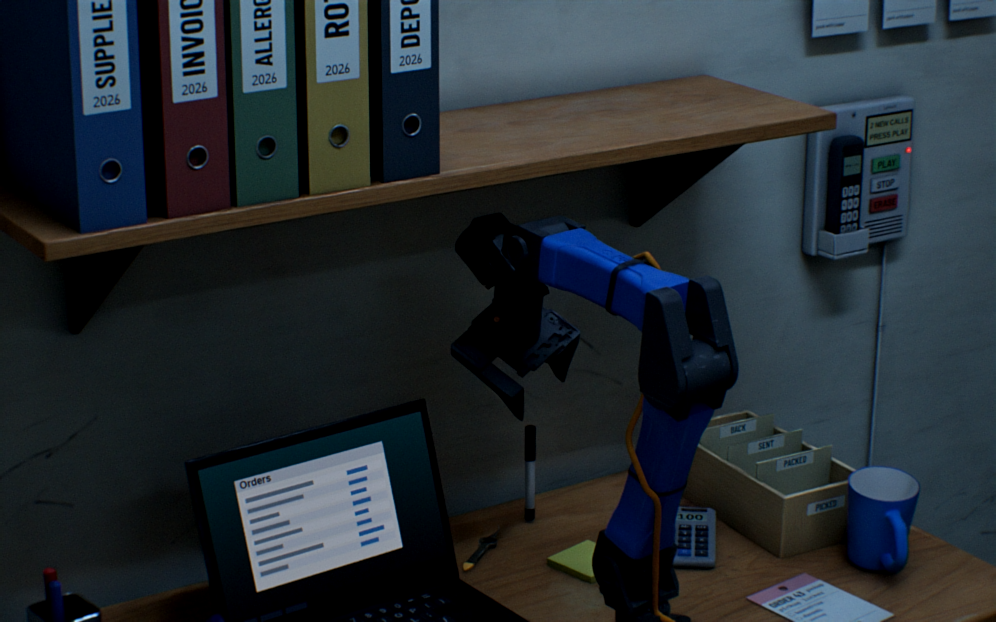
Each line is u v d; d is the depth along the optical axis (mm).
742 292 2838
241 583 2266
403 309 2529
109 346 2318
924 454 3153
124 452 2368
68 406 2310
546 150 2289
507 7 2487
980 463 3237
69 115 1946
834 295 2941
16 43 2055
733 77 2718
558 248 2190
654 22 2618
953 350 3121
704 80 2649
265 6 2016
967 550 3282
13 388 2265
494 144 2315
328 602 2329
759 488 2534
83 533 2367
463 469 2653
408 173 2167
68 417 2314
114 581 2409
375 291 2499
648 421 2137
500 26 2489
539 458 2719
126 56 1948
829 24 2754
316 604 2320
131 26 1942
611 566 2216
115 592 2414
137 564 2420
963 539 3268
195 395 2399
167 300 2343
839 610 2377
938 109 2954
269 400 2459
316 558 2323
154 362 2356
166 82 1980
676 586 2255
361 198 2135
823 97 2819
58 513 2341
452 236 2539
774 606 2388
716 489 2624
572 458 2751
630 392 2775
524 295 2274
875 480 2507
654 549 2182
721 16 2677
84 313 2227
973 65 2969
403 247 2503
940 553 2528
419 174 2176
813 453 2584
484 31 2478
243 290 2395
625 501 2199
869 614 2366
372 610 2351
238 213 2059
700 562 2487
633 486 2185
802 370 2948
